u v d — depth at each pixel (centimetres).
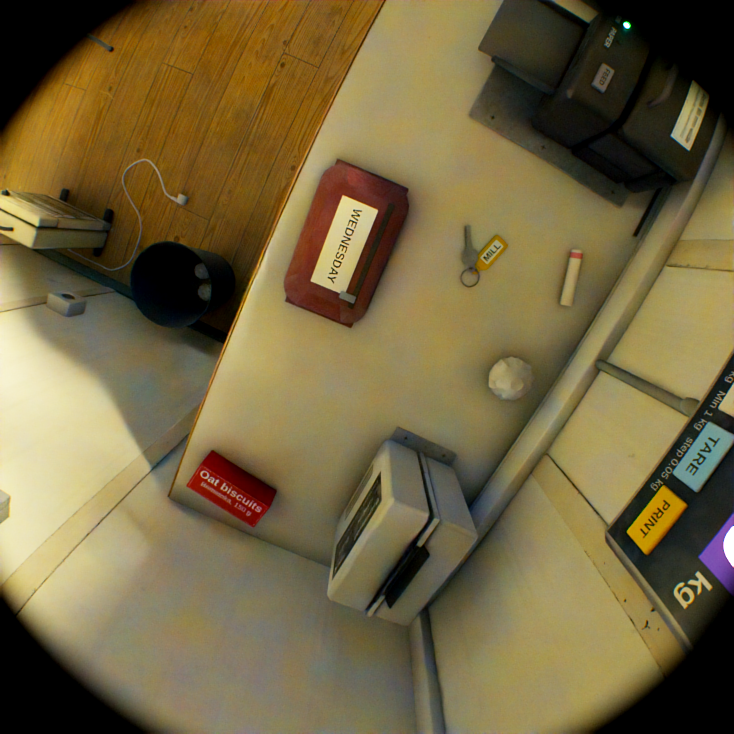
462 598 56.8
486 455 61.6
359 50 46.1
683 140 36.7
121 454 68.8
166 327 119.7
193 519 63.9
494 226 52.0
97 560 48.2
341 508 64.7
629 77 35.5
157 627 44.4
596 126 39.2
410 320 55.7
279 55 122.8
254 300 55.2
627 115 37.0
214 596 52.7
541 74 40.4
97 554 49.0
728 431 21.4
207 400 59.6
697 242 42.4
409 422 60.2
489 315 55.3
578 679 32.0
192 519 63.8
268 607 55.3
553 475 50.5
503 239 52.4
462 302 54.9
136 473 65.7
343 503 64.4
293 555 67.4
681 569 20.2
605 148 42.5
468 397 58.9
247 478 61.7
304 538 66.6
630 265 51.5
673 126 36.3
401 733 45.0
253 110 128.2
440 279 54.1
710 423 22.7
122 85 124.8
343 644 55.0
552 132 45.7
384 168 50.2
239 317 56.1
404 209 49.3
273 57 123.0
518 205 51.1
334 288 51.6
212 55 122.6
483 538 59.8
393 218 49.2
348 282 51.4
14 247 126.5
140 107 127.4
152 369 101.7
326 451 61.8
